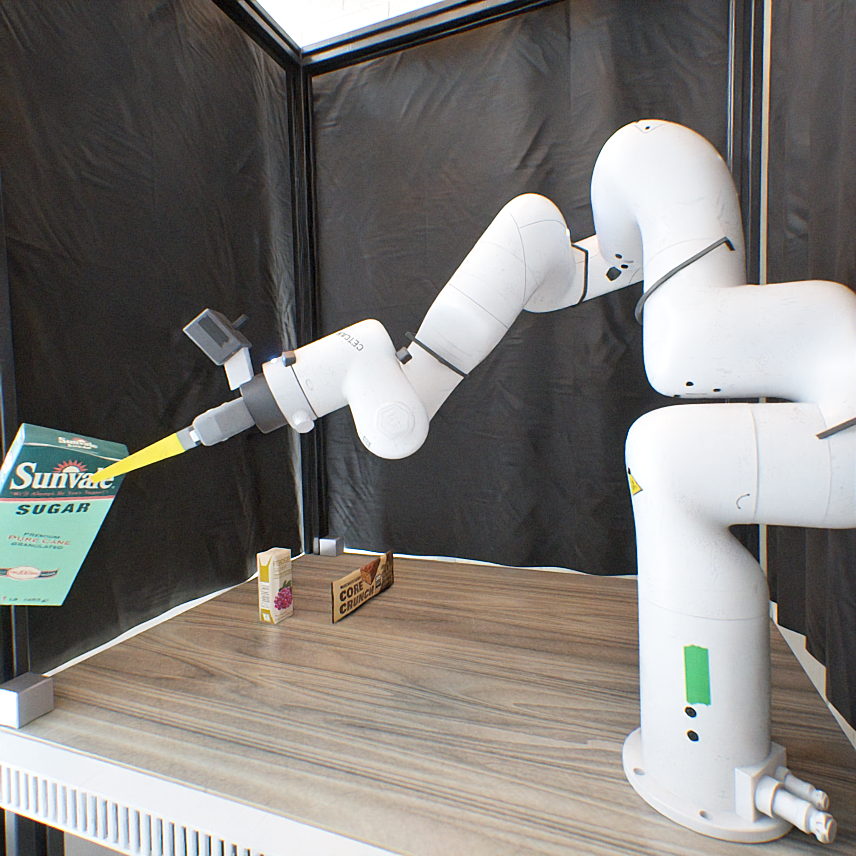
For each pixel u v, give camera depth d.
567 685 0.591
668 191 0.479
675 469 0.397
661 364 0.449
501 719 0.531
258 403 0.524
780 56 0.763
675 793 0.415
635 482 0.425
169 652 0.698
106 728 0.537
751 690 0.395
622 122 0.911
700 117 0.876
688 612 0.400
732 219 0.468
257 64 1.034
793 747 0.483
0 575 0.502
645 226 0.502
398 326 1.089
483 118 1.010
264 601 0.777
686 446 0.396
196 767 0.475
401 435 0.511
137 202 0.787
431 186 1.051
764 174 0.968
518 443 0.998
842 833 0.391
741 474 0.380
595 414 0.943
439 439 1.077
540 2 0.927
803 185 0.680
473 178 1.024
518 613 0.791
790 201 0.697
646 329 0.477
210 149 0.919
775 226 0.779
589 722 0.523
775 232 0.779
